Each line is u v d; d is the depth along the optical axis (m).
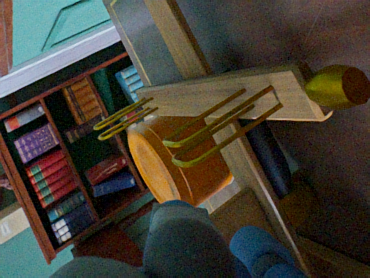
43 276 2.017
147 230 2.223
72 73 2.316
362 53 0.166
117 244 1.768
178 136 0.311
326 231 0.241
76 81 2.074
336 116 0.194
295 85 0.146
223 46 0.259
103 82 2.329
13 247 2.008
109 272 0.074
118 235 1.852
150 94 0.296
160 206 0.135
